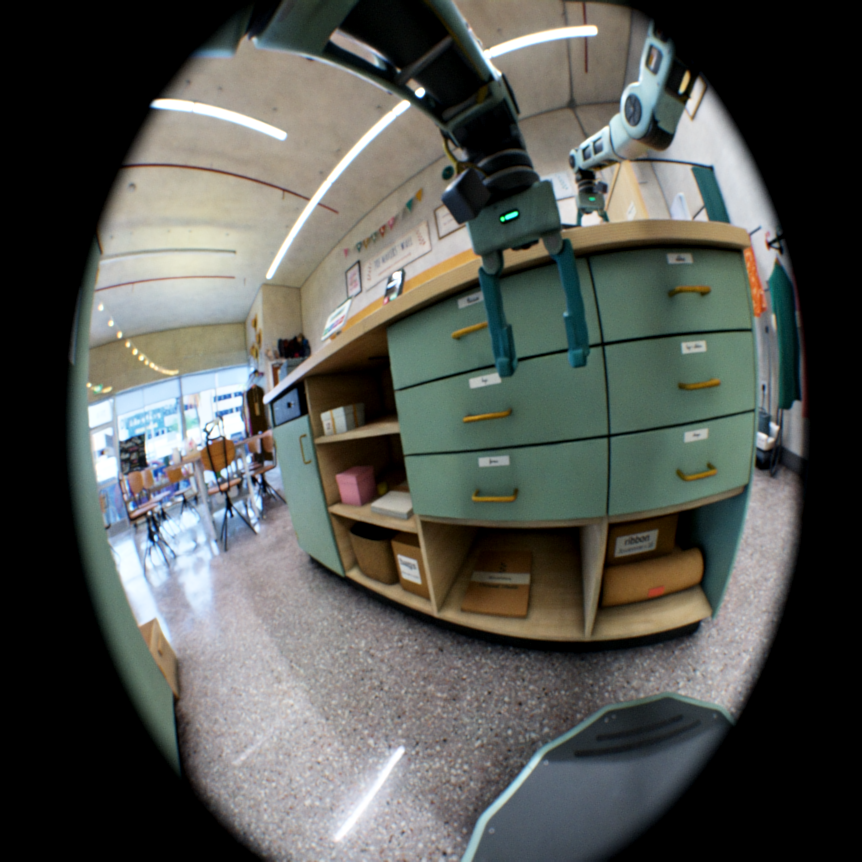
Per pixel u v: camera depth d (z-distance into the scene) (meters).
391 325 0.586
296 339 4.743
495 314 0.211
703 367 0.223
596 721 0.173
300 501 1.087
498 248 0.178
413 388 0.579
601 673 0.382
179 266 1.729
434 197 2.794
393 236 3.257
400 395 0.604
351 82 1.171
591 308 0.346
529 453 0.456
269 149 1.417
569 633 0.475
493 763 0.289
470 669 0.568
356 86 1.239
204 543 1.410
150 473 1.325
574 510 0.419
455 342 0.503
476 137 0.137
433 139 2.249
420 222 2.981
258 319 4.126
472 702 0.463
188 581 0.830
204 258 2.103
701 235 0.154
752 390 0.133
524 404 0.447
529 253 0.363
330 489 0.964
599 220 1.800
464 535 0.944
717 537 0.254
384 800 0.218
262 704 0.375
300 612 0.846
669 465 0.293
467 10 0.585
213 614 0.668
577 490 0.411
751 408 0.139
